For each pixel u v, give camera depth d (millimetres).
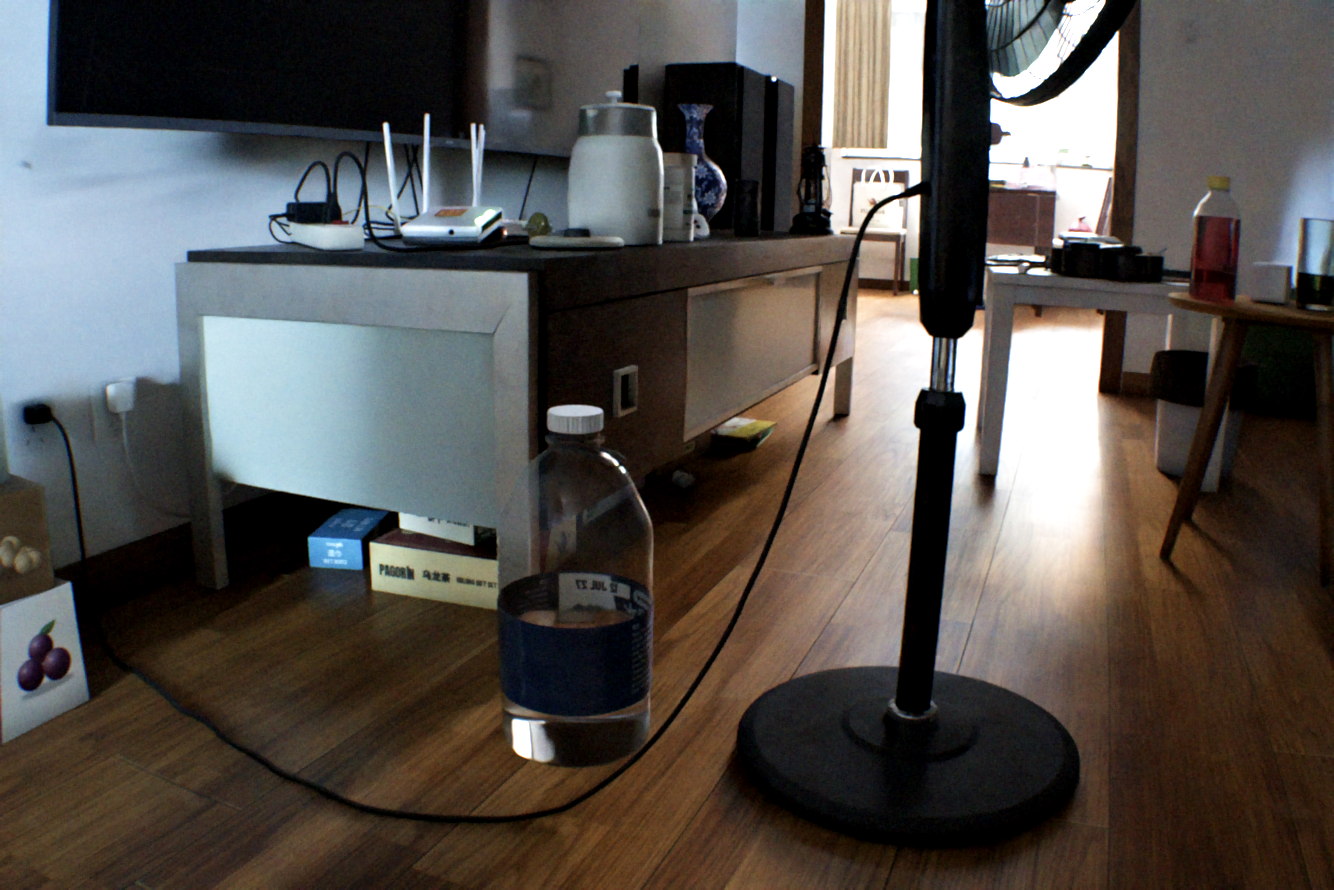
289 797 945
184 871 809
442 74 1869
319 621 1377
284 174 1649
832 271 2503
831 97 3690
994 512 1982
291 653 1270
